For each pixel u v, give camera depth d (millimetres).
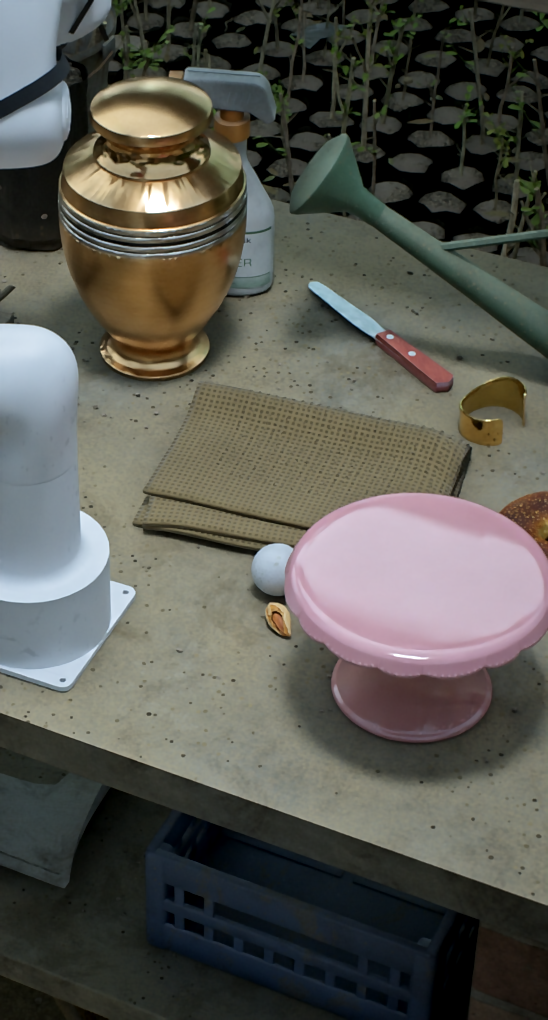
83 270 2045
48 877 2230
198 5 4483
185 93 1994
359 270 2245
